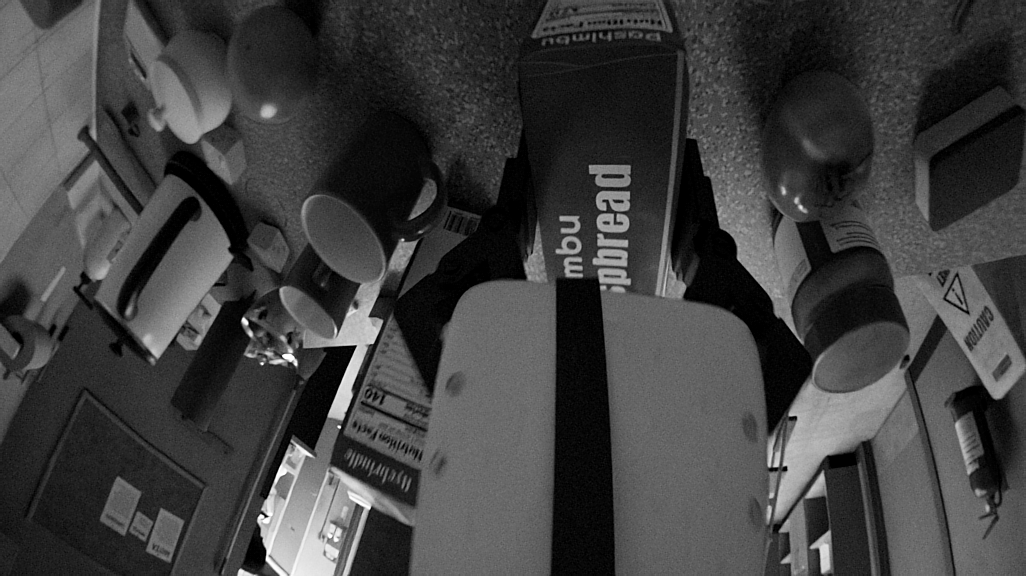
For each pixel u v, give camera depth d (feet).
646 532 0.222
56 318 2.554
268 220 1.430
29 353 1.264
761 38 0.537
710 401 0.260
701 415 0.256
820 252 0.573
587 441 0.252
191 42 0.729
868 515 5.326
